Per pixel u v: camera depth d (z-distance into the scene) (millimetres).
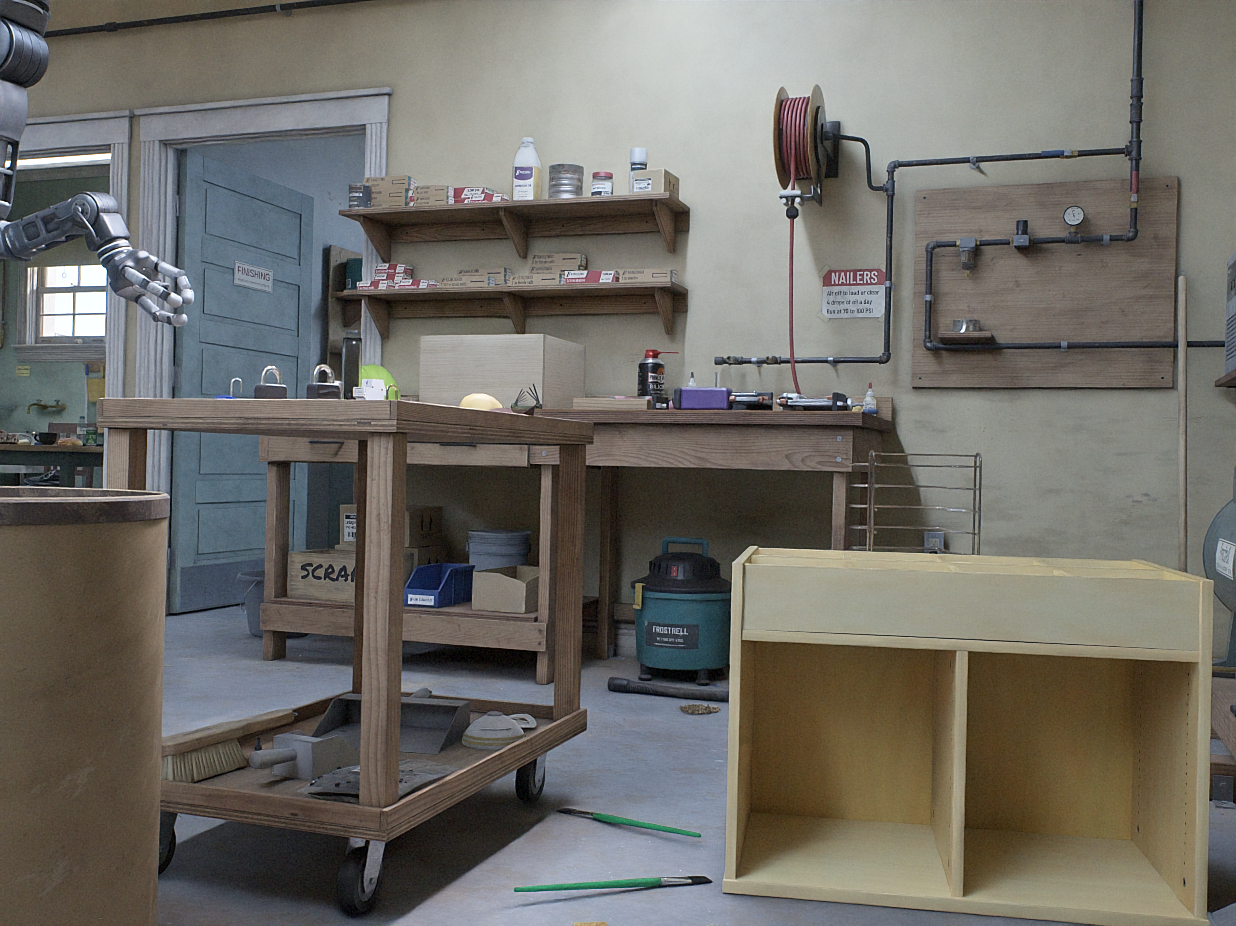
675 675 4177
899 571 2021
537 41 4749
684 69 4552
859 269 4329
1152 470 4012
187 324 5438
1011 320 4142
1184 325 3904
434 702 2509
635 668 4300
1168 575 2119
